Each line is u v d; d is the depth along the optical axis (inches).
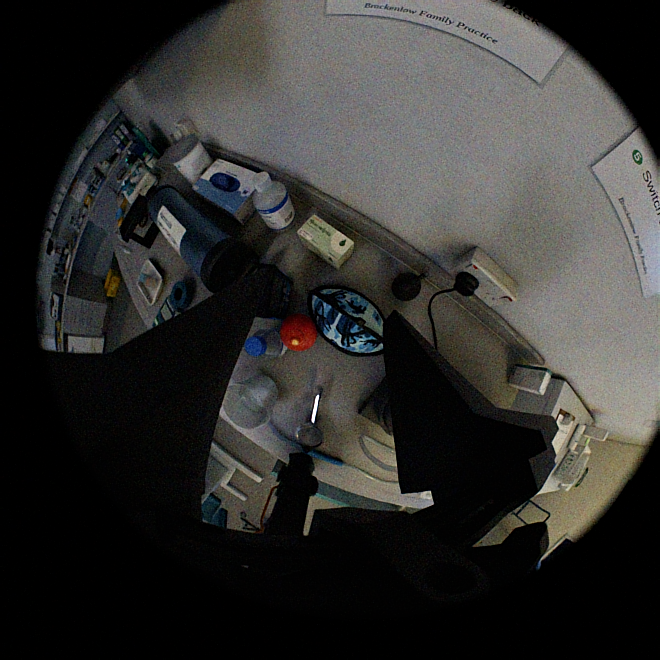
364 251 17.59
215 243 11.71
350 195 14.14
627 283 3.04
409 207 11.70
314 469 13.66
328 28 2.27
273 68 4.79
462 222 9.94
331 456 14.44
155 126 14.05
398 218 13.47
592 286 5.51
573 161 2.76
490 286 11.08
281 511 6.19
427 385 2.45
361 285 17.10
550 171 3.93
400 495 14.03
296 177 15.57
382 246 17.36
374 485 14.14
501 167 5.51
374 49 3.16
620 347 4.78
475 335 17.43
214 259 11.23
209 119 10.59
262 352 11.42
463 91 3.58
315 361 15.79
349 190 13.60
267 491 39.70
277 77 5.47
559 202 4.57
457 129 5.28
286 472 9.89
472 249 11.13
